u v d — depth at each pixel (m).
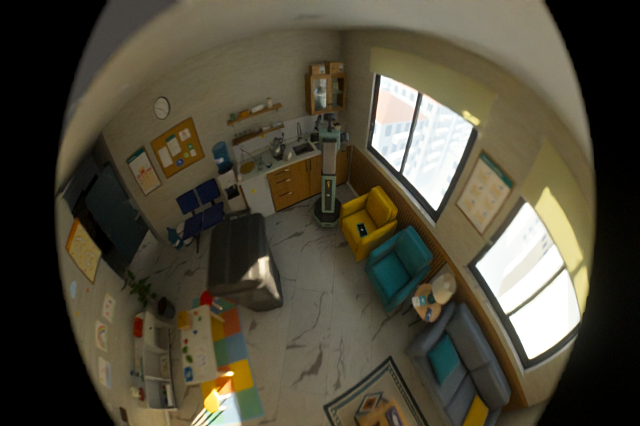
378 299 2.132
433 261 1.792
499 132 0.719
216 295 1.055
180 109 1.564
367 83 2.094
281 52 1.969
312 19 1.144
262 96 2.235
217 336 1.662
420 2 0.405
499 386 0.522
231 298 1.207
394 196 2.287
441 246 1.627
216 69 1.610
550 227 0.333
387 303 1.818
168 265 2.176
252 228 1.405
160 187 1.872
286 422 1.136
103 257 1.605
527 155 0.510
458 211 1.322
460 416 0.679
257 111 2.215
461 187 1.233
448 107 1.089
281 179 2.675
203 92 1.671
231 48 1.563
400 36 1.289
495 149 0.795
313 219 3.033
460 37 0.564
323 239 2.774
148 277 1.896
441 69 1.007
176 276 2.083
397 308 2.024
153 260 2.156
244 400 1.219
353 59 2.160
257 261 1.222
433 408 1.062
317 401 1.330
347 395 1.368
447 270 1.578
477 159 0.984
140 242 2.307
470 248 1.226
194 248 2.502
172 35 0.388
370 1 0.593
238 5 0.487
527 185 0.532
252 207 2.697
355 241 2.251
